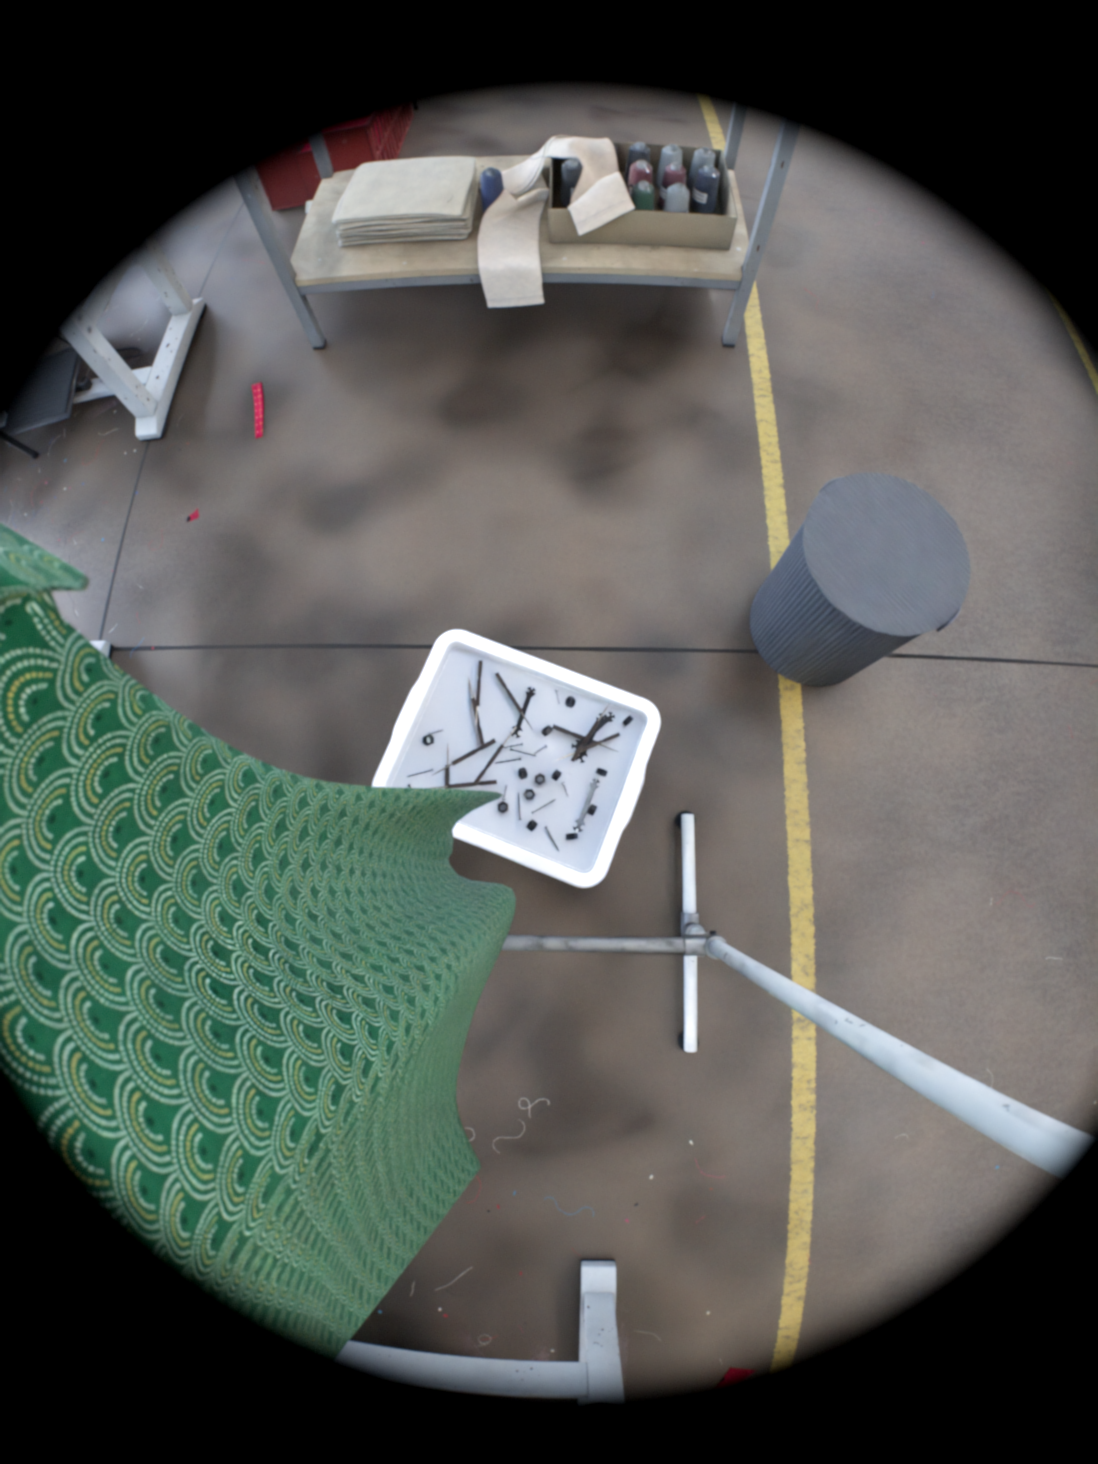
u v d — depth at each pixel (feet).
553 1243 3.415
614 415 4.570
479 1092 3.608
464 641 3.395
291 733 4.063
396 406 4.595
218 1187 0.462
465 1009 2.060
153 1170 0.397
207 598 4.268
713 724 4.076
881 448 4.530
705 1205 3.462
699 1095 3.604
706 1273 3.367
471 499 4.418
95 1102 0.384
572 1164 3.519
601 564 4.311
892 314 4.839
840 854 3.901
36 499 4.483
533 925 3.814
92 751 0.530
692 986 3.596
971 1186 3.439
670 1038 3.675
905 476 4.479
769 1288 3.335
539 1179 3.500
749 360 4.693
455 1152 2.297
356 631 4.210
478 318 4.780
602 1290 3.216
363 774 4.007
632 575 4.294
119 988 0.499
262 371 4.692
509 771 3.346
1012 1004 3.689
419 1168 1.831
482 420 4.561
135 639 4.207
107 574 4.320
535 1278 3.366
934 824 3.938
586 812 3.250
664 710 4.095
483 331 4.749
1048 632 4.224
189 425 4.591
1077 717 4.090
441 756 3.357
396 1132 1.347
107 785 0.561
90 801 0.540
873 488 3.190
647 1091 3.610
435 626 4.217
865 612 3.041
